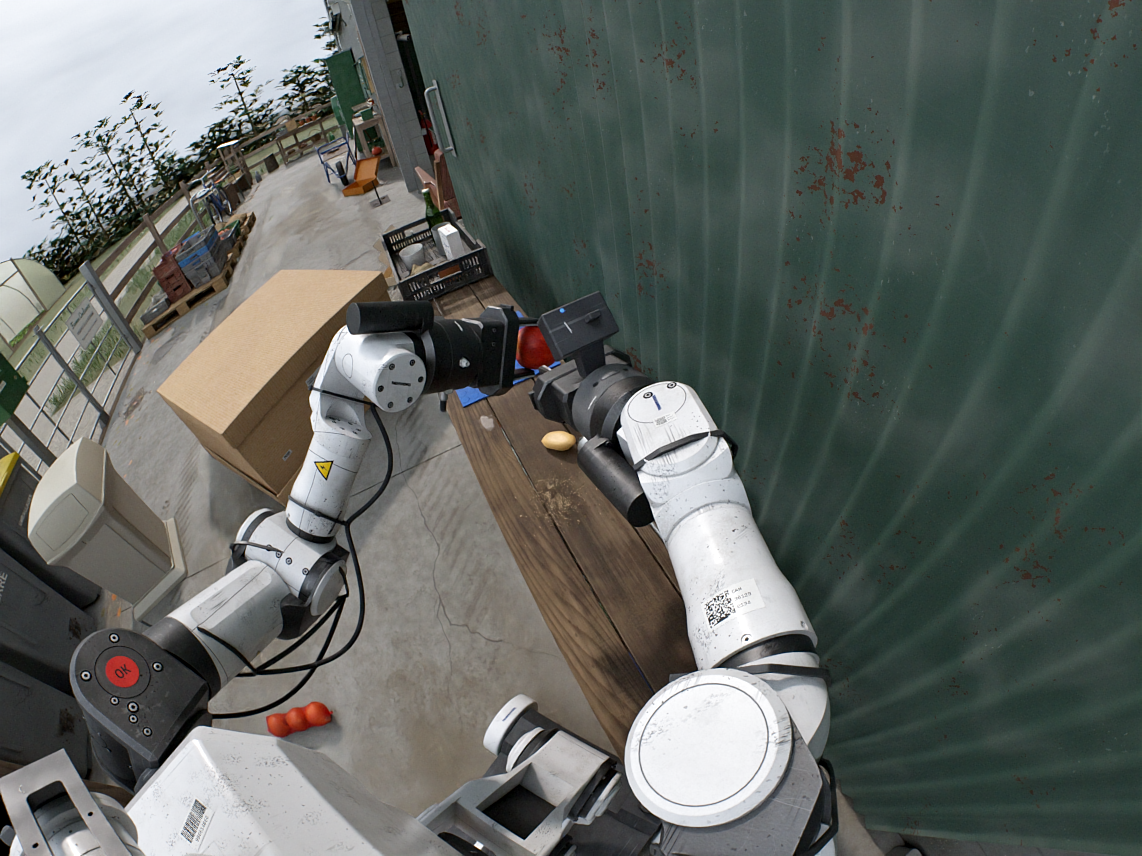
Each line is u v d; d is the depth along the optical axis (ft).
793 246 1.704
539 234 4.662
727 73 1.490
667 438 1.112
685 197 2.213
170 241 22.554
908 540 1.711
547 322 1.503
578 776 2.114
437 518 5.926
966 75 0.686
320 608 1.576
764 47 1.237
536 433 3.400
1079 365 0.733
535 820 1.836
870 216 1.296
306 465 1.607
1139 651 0.617
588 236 3.560
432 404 7.321
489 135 4.574
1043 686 0.999
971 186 0.852
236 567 1.437
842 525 2.124
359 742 4.103
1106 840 0.620
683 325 2.868
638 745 0.610
